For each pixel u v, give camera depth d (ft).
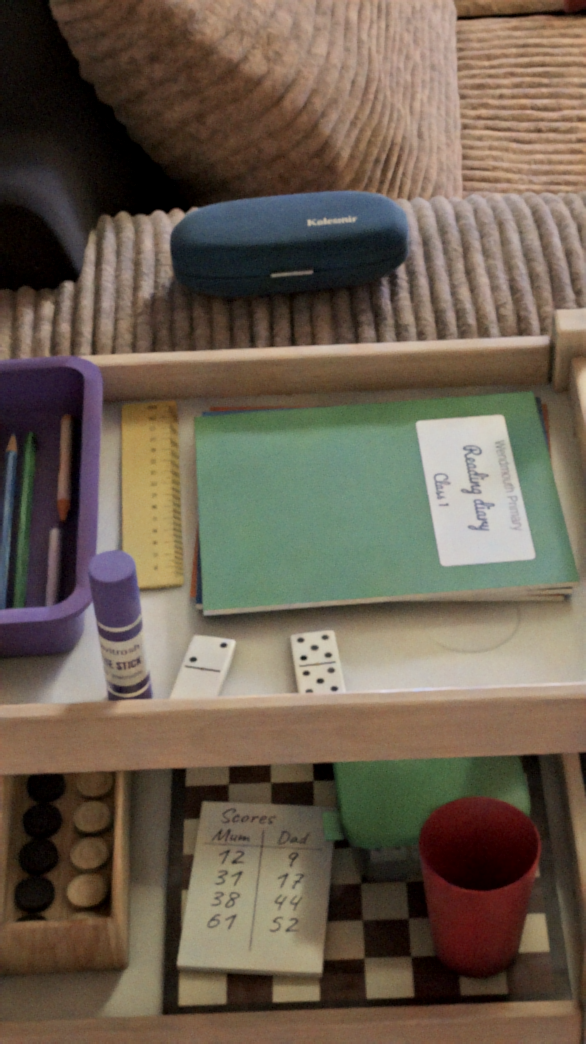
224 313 4.379
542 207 4.602
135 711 3.235
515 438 3.773
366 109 5.117
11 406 3.904
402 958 4.036
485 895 3.751
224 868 4.198
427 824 3.875
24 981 4.059
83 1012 3.998
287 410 3.865
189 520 3.703
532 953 4.031
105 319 4.369
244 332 4.343
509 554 3.541
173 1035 3.864
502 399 3.860
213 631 3.488
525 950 4.037
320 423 3.831
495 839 3.971
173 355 3.923
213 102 4.833
